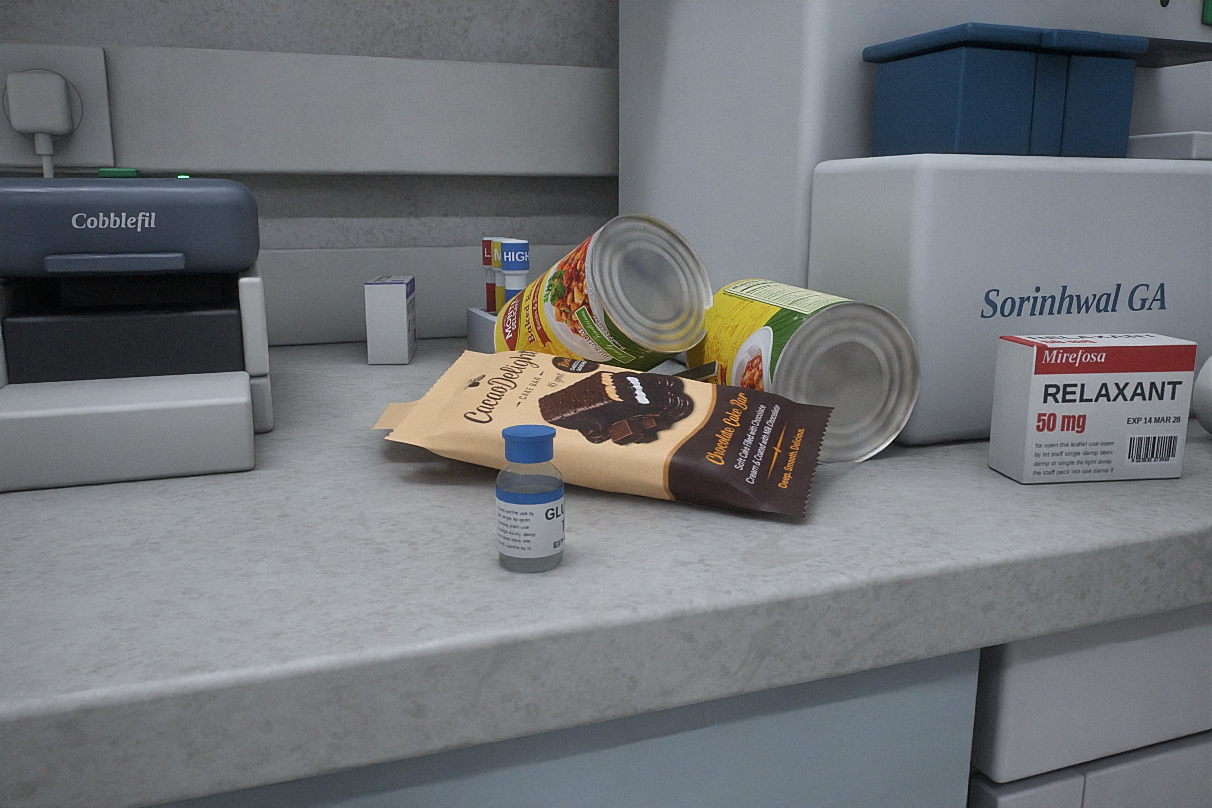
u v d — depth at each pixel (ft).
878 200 1.559
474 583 1.007
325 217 2.690
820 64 1.723
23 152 2.247
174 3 2.461
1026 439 1.343
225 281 2.127
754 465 1.239
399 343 2.346
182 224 1.547
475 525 1.188
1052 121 1.576
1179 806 1.392
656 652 0.954
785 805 1.135
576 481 1.303
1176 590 1.201
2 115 2.218
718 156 2.067
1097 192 1.575
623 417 1.322
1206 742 1.390
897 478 1.390
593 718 0.945
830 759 1.145
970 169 1.481
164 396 1.404
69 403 1.355
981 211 1.503
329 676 0.843
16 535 1.149
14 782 0.770
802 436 1.322
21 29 2.358
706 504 1.246
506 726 0.913
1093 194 1.573
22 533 1.156
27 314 1.534
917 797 1.207
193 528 1.176
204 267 1.586
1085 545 1.134
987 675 1.256
